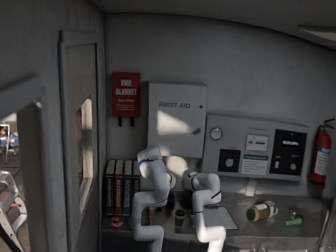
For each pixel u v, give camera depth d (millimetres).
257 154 2002
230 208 2225
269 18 1126
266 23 1389
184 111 1938
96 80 1648
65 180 963
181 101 1915
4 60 483
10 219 4098
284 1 620
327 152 1769
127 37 1947
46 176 721
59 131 872
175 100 1921
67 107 899
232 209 2211
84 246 1452
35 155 717
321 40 1280
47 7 688
